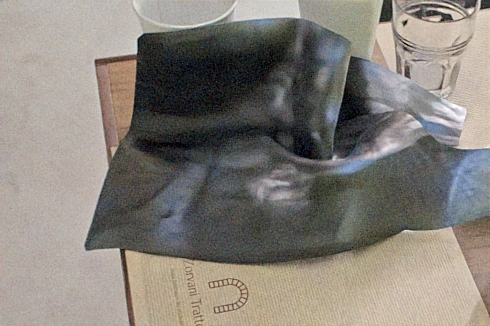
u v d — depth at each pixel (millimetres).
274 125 823
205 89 807
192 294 727
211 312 717
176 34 740
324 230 740
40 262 1762
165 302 720
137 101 817
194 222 766
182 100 816
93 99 2058
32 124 1996
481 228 789
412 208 769
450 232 784
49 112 2023
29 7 2252
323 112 766
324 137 768
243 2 2315
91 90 2076
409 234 779
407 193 760
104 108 856
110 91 872
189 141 828
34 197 1865
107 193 786
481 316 729
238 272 743
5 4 2254
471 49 943
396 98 845
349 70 844
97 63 895
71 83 2087
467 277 754
